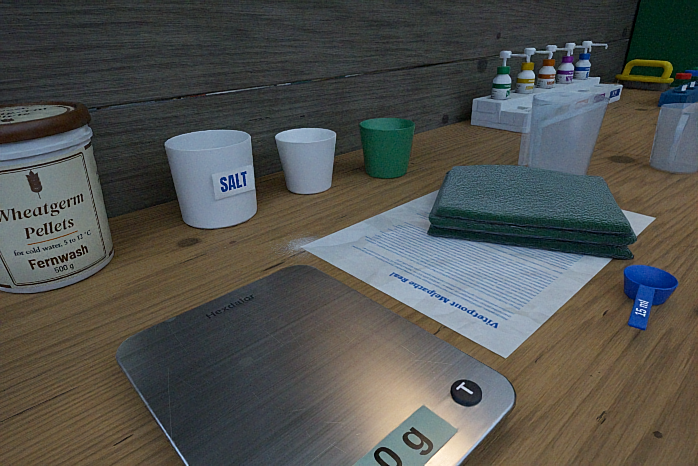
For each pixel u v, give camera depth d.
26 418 0.270
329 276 0.376
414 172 0.681
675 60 1.499
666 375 0.289
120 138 0.538
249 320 0.323
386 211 0.544
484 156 0.750
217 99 0.606
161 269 0.430
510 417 0.262
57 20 0.462
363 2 0.727
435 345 0.294
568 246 0.433
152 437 0.255
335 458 0.220
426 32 0.852
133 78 0.529
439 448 0.223
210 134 0.548
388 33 0.786
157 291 0.394
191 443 0.230
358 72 0.766
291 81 0.680
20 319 0.361
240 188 0.500
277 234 0.494
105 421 0.266
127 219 0.542
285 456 0.222
